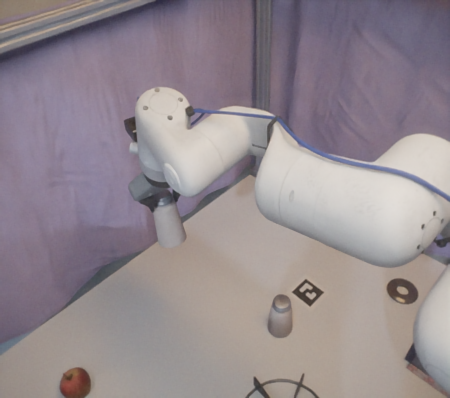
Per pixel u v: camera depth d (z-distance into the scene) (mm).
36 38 645
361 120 1016
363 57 924
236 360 885
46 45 707
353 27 912
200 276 1054
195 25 933
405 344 892
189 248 1127
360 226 328
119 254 1100
